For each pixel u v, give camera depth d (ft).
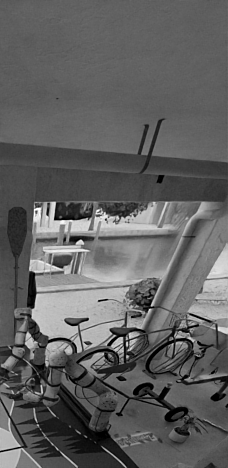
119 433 9.043
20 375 7.251
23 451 5.018
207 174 3.533
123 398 10.672
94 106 2.554
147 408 10.145
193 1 1.234
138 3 1.245
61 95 2.294
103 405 4.750
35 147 2.884
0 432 5.439
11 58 1.711
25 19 1.351
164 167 3.325
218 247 9.491
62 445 5.141
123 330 9.505
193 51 1.639
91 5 1.257
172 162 3.310
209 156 5.261
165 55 1.682
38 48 1.602
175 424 9.405
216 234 9.095
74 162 3.053
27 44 1.562
